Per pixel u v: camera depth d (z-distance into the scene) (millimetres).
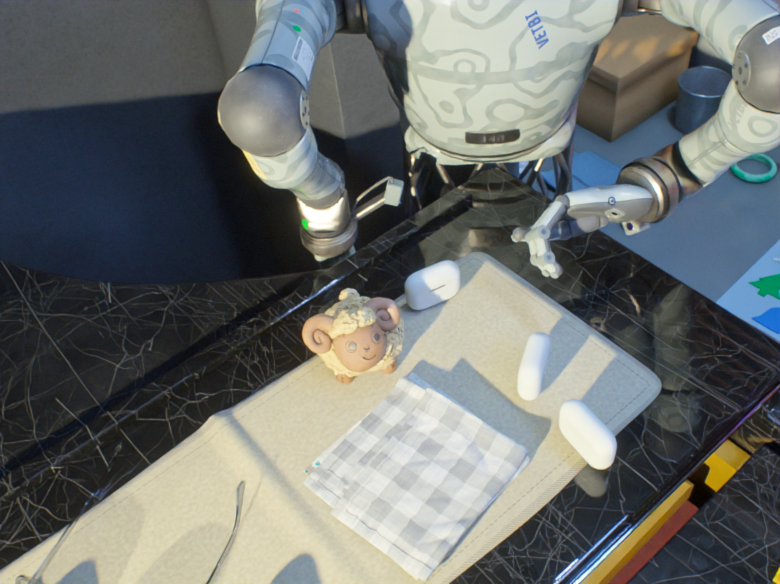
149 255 1824
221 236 1936
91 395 821
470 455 701
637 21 1458
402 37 801
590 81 1410
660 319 798
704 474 841
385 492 684
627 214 781
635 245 1274
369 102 1408
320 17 749
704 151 749
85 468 736
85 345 868
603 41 1423
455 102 844
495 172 969
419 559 639
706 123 743
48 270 1673
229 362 806
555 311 814
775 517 715
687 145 784
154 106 1631
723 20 660
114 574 664
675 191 780
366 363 732
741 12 645
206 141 1760
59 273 1694
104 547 681
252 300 892
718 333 780
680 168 806
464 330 807
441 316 822
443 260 877
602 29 803
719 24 665
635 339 784
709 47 1449
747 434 797
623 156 1423
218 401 775
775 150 1400
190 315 885
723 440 723
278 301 841
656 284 829
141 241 1789
